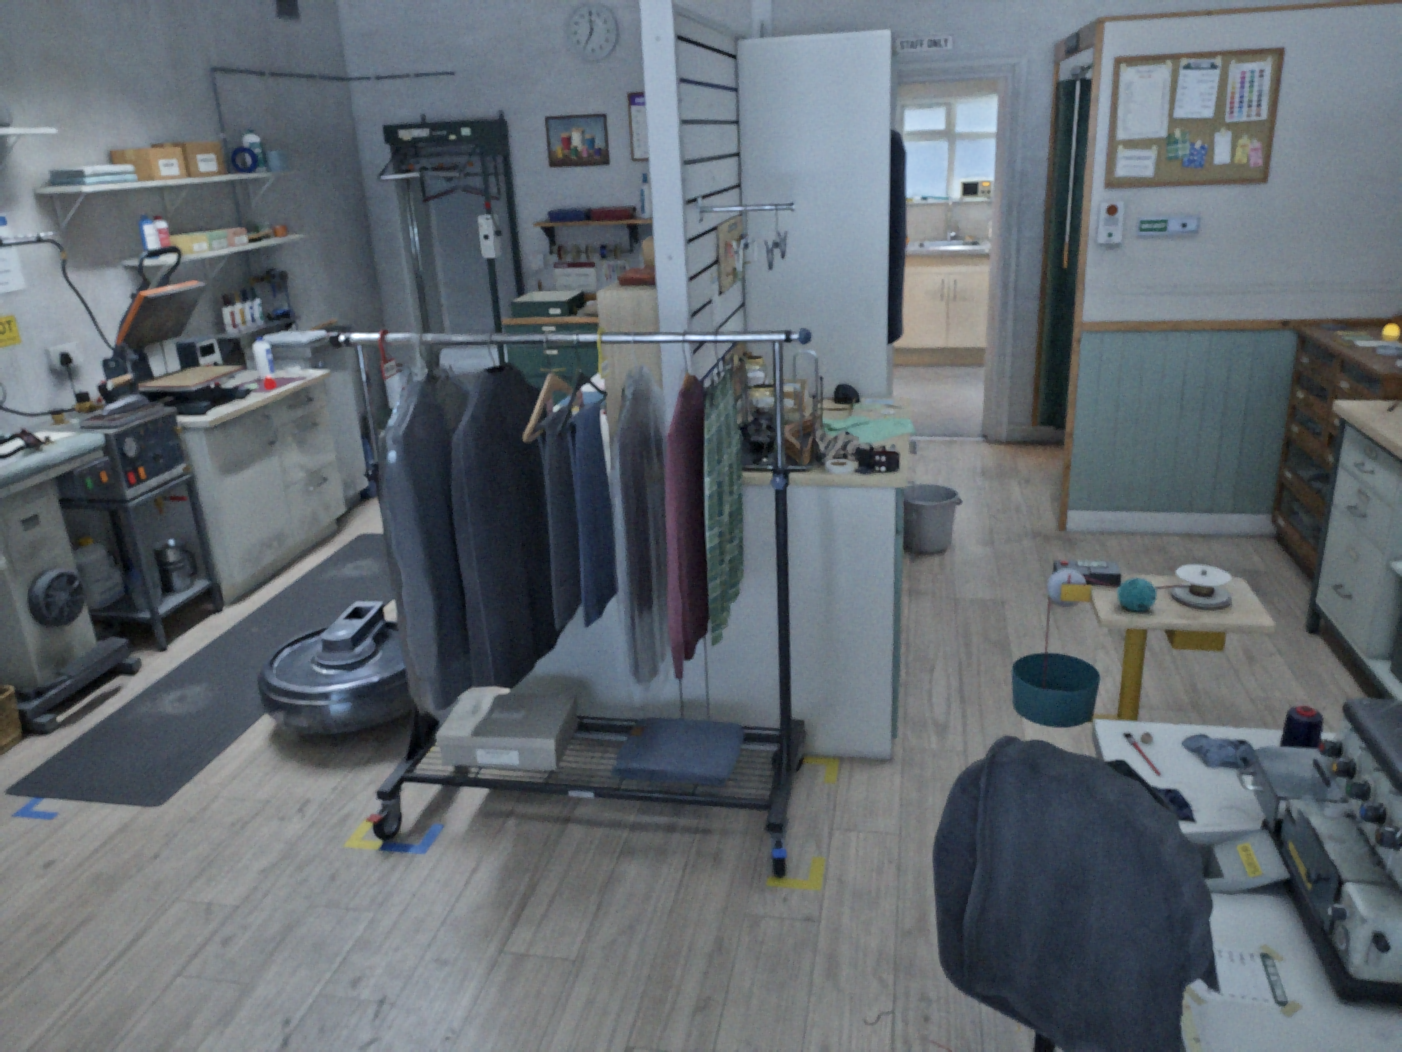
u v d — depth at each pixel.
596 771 3.205
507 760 2.933
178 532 4.427
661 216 2.761
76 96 4.293
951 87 8.139
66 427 3.916
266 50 5.518
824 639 3.097
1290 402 4.473
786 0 5.700
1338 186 4.205
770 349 3.771
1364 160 4.157
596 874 2.756
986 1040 2.204
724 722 3.035
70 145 4.269
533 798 3.088
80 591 3.699
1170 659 3.705
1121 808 1.146
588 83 6.043
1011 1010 1.335
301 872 2.817
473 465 2.479
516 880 2.748
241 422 4.472
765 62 3.446
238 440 4.455
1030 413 6.217
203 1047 2.277
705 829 2.914
